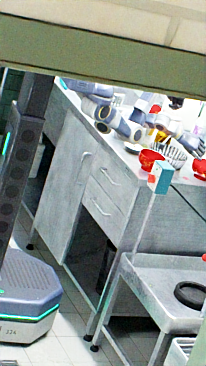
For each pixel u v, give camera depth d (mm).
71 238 5167
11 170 4234
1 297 4357
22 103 4175
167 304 4385
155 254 4619
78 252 5009
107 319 4637
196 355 1876
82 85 3951
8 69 5602
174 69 1290
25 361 4436
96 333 4672
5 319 4394
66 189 4994
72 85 3939
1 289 4415
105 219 4634
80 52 1214
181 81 1305
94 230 4985
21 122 4143
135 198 4447
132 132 4297
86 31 1205
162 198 4522
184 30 1279
